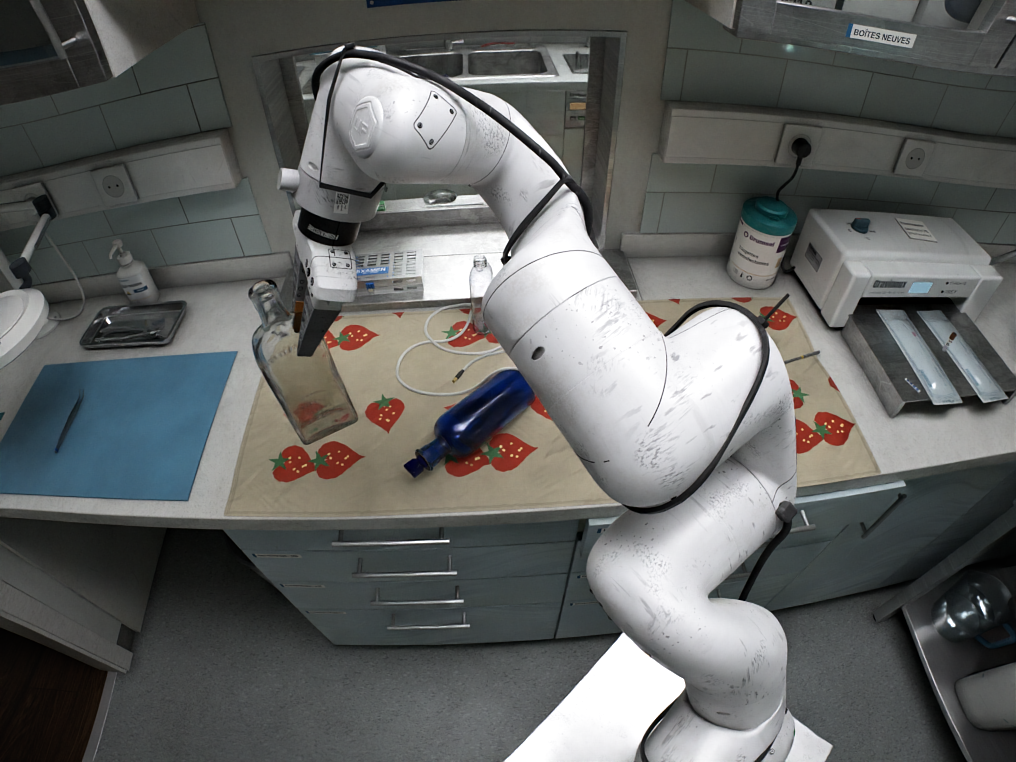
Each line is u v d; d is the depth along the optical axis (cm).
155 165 89.5
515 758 68.1
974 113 90.1
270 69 88.3
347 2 77.0
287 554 91.5
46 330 106.3
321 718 130.9
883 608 138.0
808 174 103.1
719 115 90.1
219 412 90.2
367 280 104.9
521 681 139.0
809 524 87.4
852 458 80.7
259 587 157.1
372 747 126.1
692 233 113.7
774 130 91.9
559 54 224.9
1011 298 109.4
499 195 42.4
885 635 138.5
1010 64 56.5
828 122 90.2
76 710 125.0
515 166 40.7
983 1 55.9
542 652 144.5
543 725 71.4
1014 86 85.6
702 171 102.9
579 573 102.9
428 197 130.7
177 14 68.3
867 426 85.0
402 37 82.3
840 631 141.5
